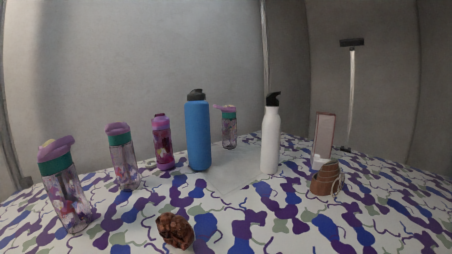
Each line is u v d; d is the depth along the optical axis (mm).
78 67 317
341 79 1296
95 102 390
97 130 409
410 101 550
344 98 1304
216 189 336
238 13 750
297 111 1494
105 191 279
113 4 344
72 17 247
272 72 1054
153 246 170
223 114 576
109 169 398
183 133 669
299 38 1367
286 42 1161
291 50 1244
